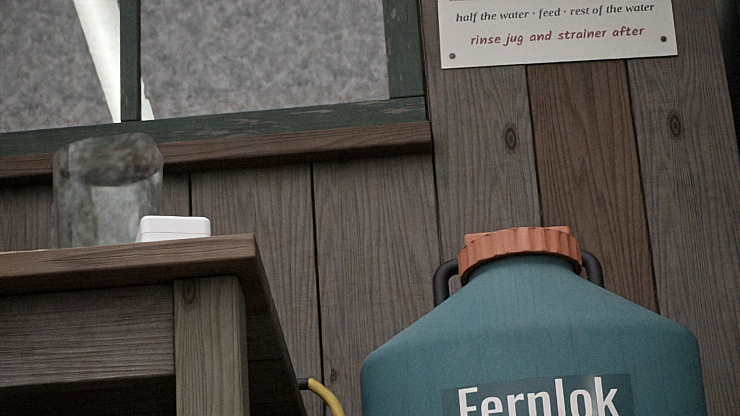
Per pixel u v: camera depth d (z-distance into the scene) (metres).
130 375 1.710
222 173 2.364
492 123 2.372
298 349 2.265
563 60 2.399
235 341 1.707
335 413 2.108
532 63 2.401
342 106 2.393
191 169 2.360
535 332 1.876
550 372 1.859
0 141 2.400
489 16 2.431
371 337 2.267
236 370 1.696
